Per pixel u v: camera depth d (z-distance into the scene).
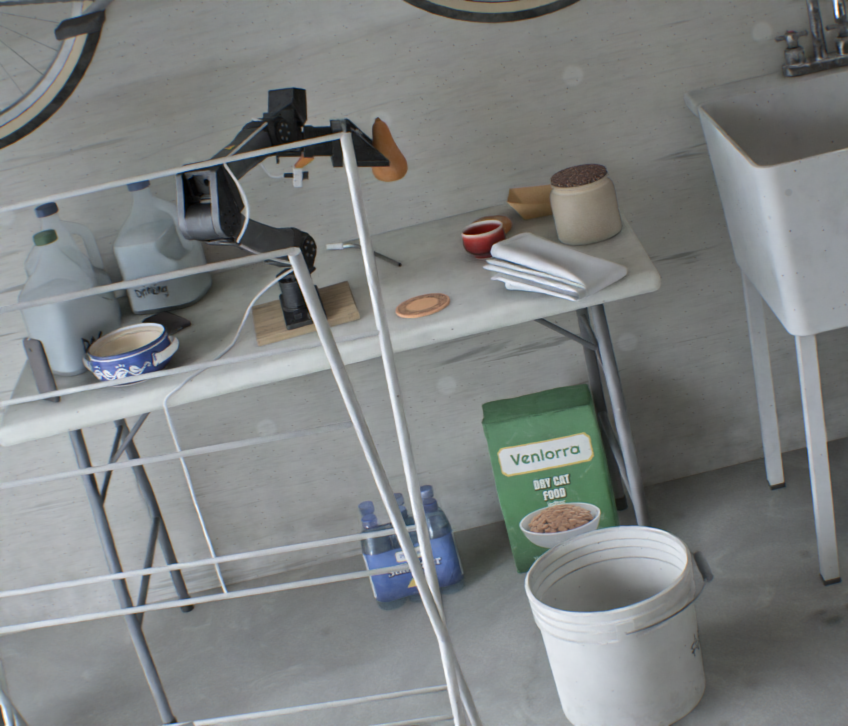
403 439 2.057
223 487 3.700
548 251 2.975
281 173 3.438
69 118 3.361
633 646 2.847
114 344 3.086
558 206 3.114
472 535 3.748
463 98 3.405
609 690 2.891
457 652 3.316
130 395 2.946
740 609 3.220
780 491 3.607
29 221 3.437
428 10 2.992
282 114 3.030
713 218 3.542
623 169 3.487
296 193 3.457
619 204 3.515
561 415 3.396
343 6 3.316
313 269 3.071
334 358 1.740
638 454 3.741
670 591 2.836
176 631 3.647
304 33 3.331
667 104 3.440
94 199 3.430
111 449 3.646
